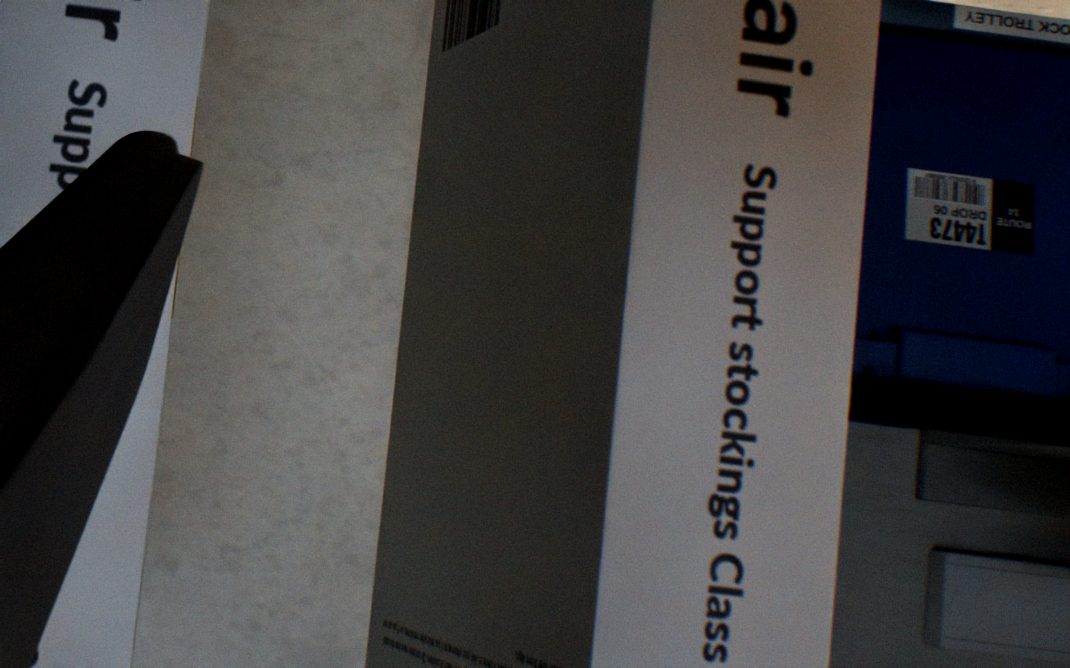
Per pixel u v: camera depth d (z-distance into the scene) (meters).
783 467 0.269
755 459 0.268
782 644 0.266
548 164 0.302
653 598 0.265
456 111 0.349
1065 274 1.999
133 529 0.272
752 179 0.272
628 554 0.266
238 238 0.503
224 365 0.499
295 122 0.507
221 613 0.493
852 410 1.839
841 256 0.273
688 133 0.272
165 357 0.274
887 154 2.009
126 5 0.280
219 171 0.504
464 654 0.309
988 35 1.944
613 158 0.279
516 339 0.305
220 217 0.503
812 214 0.273
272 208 0.504
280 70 0.508
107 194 0.083
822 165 0.274
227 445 0.497
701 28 0.274
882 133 2.013
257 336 0.500
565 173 0.295
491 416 0.311
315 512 0.497
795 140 0.273
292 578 0.495
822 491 0.269
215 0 0.509
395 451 0.357
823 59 0.275
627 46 0.279
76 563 0.271
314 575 0.495
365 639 0.494
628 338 0.268
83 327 0.078
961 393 1.954
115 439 0.092
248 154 0.505
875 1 0.277
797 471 0.269
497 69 0.330
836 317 0.272
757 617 0.266
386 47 0.510
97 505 0.272
